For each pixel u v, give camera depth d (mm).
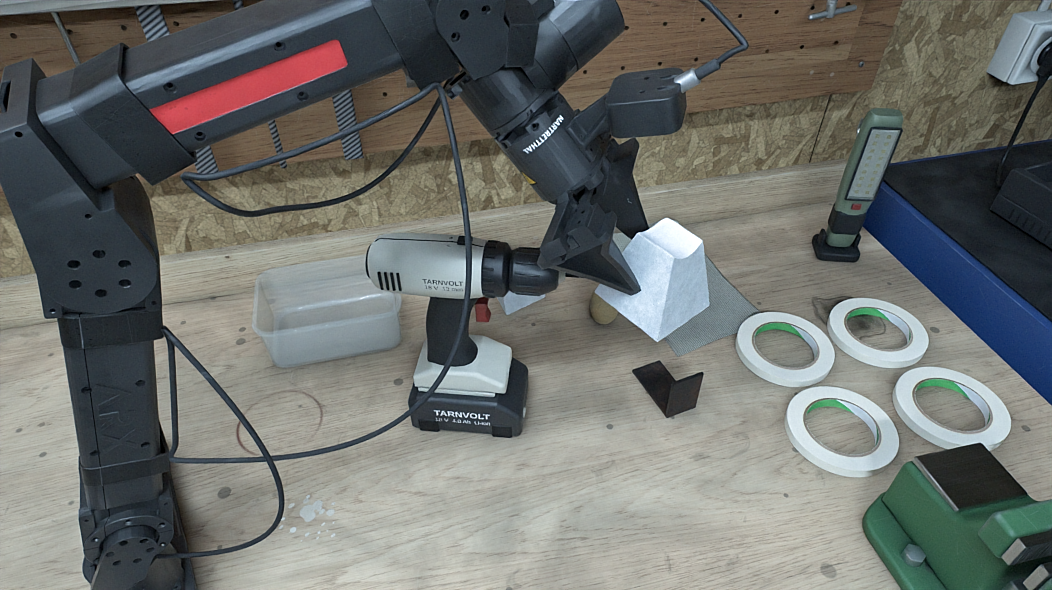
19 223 355
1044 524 529
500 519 707
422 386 756
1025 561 533
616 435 784
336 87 401
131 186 426
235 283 958
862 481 738
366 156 900
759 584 655
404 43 399
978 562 588
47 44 708
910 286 974
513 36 418
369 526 702
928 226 1002
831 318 908
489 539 690
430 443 778
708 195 1060
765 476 743
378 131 852
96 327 425
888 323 918
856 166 918
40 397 833
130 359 449
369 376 854
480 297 703
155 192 865
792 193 1099
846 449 769
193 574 663
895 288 971
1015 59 1008
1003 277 910
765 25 885
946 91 1063
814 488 732
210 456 767
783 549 681
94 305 399
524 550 681
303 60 385
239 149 825
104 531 523
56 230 365
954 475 635
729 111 991
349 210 947
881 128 879
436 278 651
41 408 821
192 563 675
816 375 835
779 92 956
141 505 533
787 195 1099
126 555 536
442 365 742
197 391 838
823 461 743
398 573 665
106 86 350
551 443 777
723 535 692
